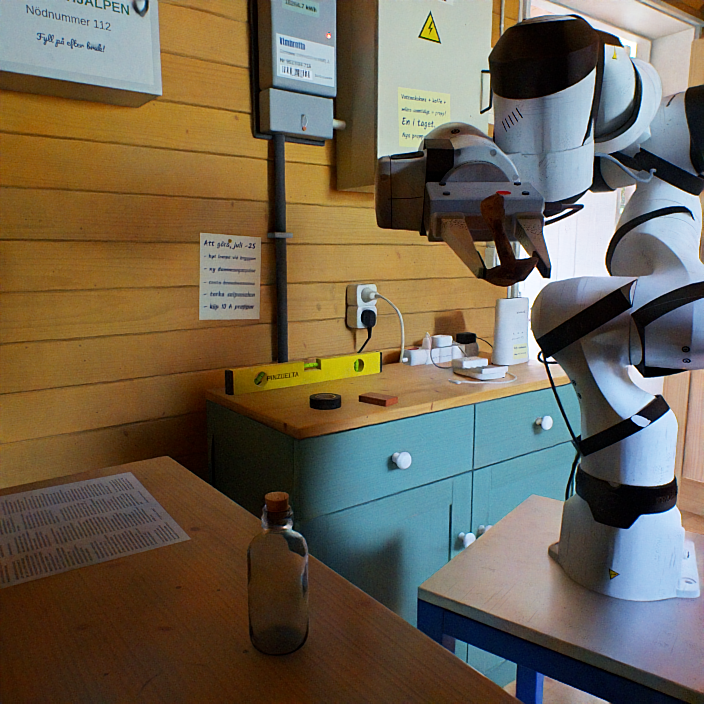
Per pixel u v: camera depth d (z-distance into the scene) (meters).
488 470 1.398
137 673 0.384
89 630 0.428
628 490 0.752
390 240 1.686
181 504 0.641
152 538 0.564
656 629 0.702
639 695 0.640
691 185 0.865
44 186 1.165
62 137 1.175
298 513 1.100
